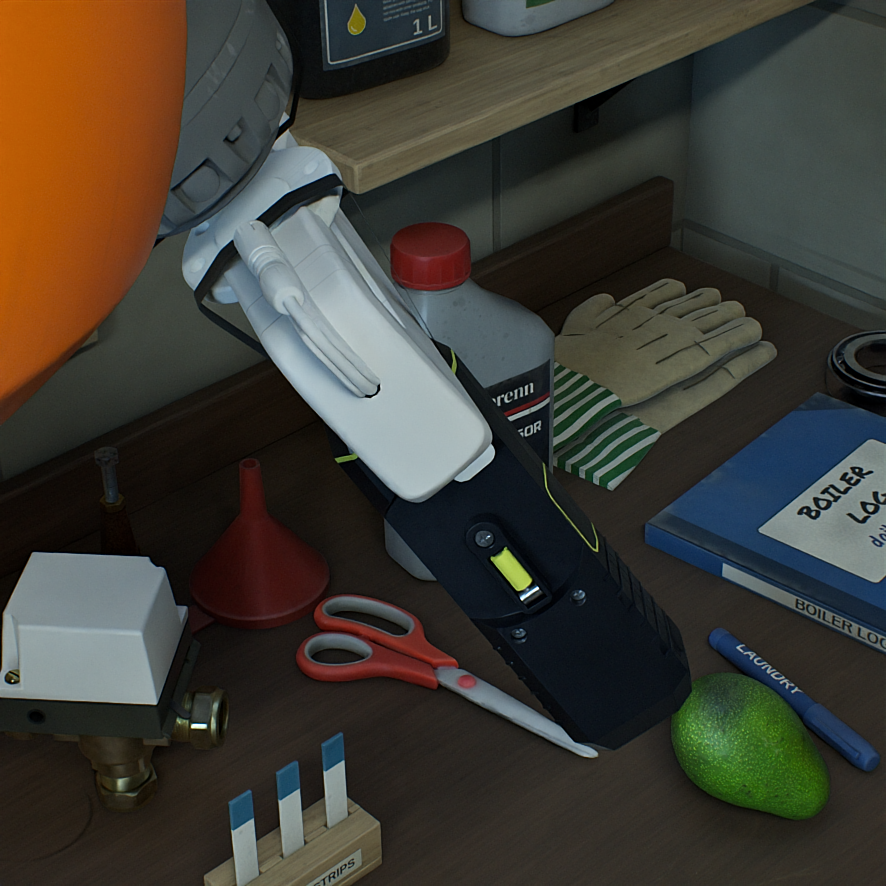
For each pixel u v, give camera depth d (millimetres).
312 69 1150
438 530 717
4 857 1064
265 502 1224
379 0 1149
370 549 1290
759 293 1569
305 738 1137
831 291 1583
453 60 1212
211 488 1353
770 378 1460
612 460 1360
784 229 1594
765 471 1329
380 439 590
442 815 1082
